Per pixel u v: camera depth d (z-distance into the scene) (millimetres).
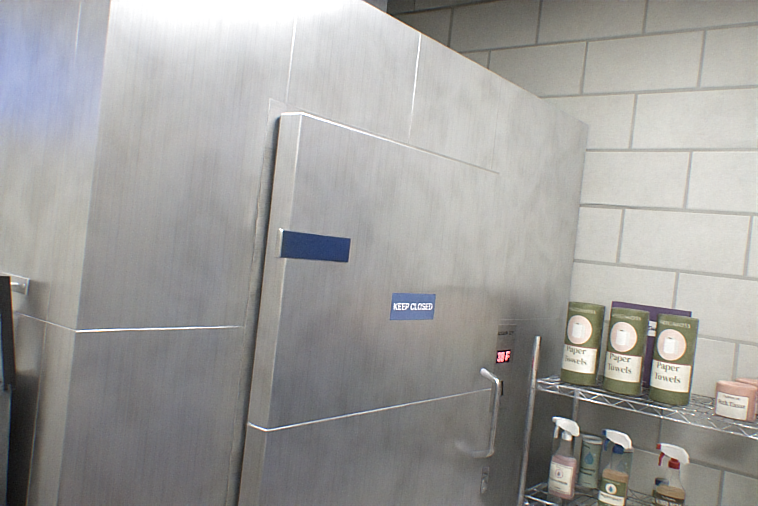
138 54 1234
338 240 1557
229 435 1480
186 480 1402
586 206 2824
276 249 1426
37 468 1237
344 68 1658
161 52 1270
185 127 1324
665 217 2632
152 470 1336
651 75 2697
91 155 1193
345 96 1669
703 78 2581
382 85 1775
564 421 2458
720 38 2554
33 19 1352
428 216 1857
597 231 2790
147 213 1277
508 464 2538
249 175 1458
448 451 2049
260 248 1496
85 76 1221
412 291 1831
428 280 1885
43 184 1288
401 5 3464
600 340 2427
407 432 1872
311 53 1568
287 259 1462
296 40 1528
